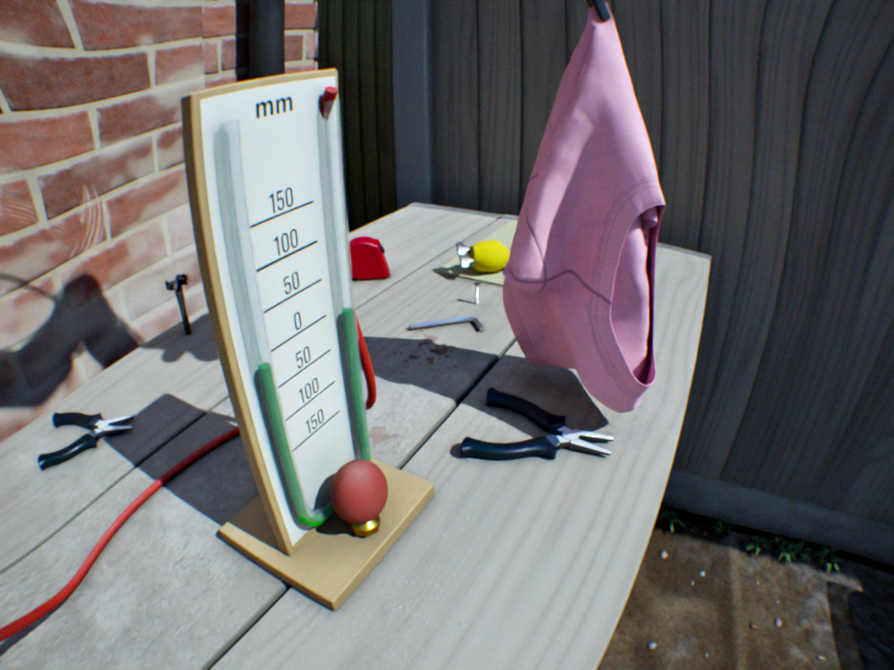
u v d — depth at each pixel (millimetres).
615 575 353
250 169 243
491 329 678
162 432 498
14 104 455
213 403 546
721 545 1209
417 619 329
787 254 902
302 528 361
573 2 871
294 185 275
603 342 433
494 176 1181
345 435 385
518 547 383
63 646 268
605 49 347
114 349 710
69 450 442
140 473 441
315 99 266
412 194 1283
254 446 300
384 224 1071
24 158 481
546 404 540
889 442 906
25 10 444
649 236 424
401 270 852
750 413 1110
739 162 871
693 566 1165
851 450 972
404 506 404
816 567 1063
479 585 354
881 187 714
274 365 300
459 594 347
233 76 757
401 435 502
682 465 1271
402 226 1056
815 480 1060
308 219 294
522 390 562
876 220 743
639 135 363
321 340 334
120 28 530
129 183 654
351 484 341
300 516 341
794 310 942
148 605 312
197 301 857
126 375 592
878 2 616
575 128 381
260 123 238
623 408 458
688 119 888
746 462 1165
